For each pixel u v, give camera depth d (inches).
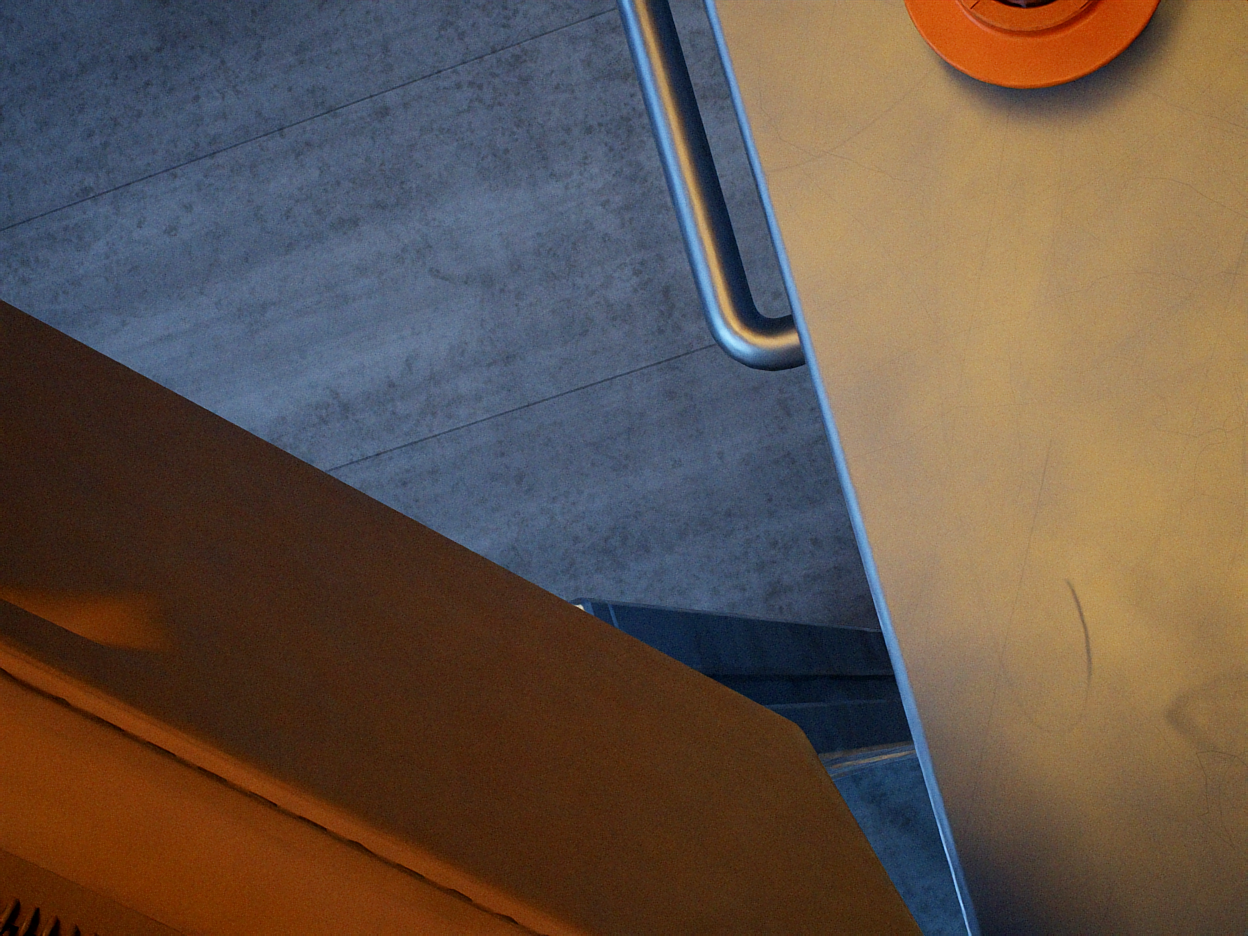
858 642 31.62
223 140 53.16
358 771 6.06
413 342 51.74
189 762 5.64
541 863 6.19
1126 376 14.48
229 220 52.99
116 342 53.44
